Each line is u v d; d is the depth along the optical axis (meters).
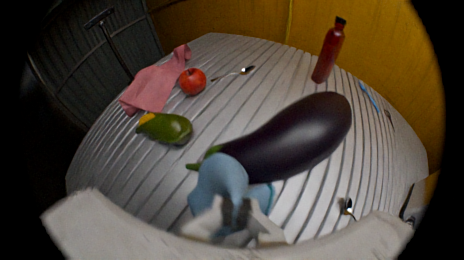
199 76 0.270
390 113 0.210
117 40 0.828
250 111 0.264
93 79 0.775
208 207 0.137
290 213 0.151
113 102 0.353
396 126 0.174
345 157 0.178
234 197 0.074
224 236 0.142
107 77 0.948
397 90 0.200
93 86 0.806
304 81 0.330
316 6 0.297
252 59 0.391
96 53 0.663
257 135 0.145
